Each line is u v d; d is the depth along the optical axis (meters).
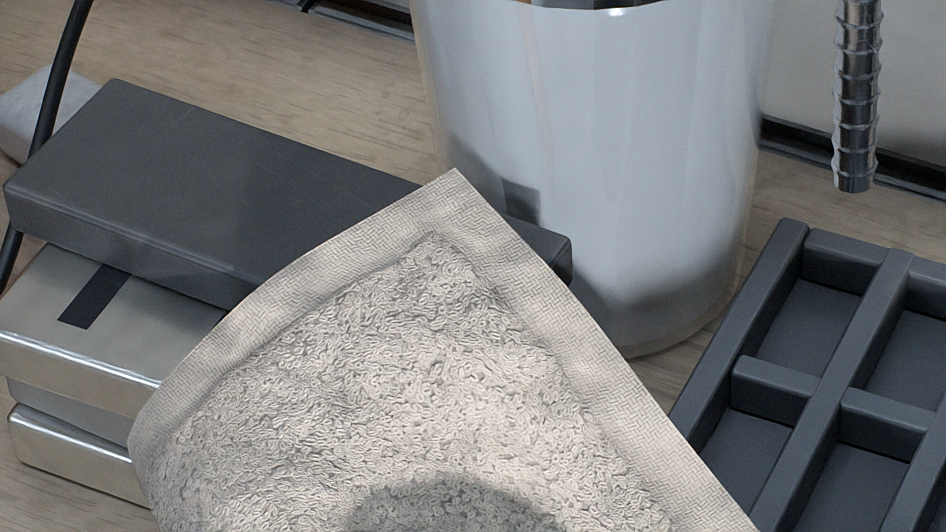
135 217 0.506
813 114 0.589
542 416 0.477
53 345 0.500
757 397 0.528
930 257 0.577
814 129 0.594
